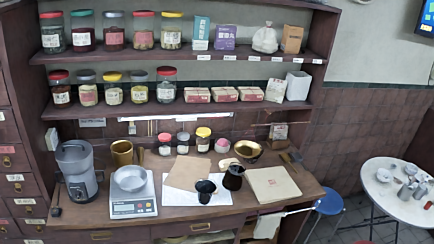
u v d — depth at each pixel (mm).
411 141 2394
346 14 1465
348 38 1559
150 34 1134
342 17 1470
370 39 1603
